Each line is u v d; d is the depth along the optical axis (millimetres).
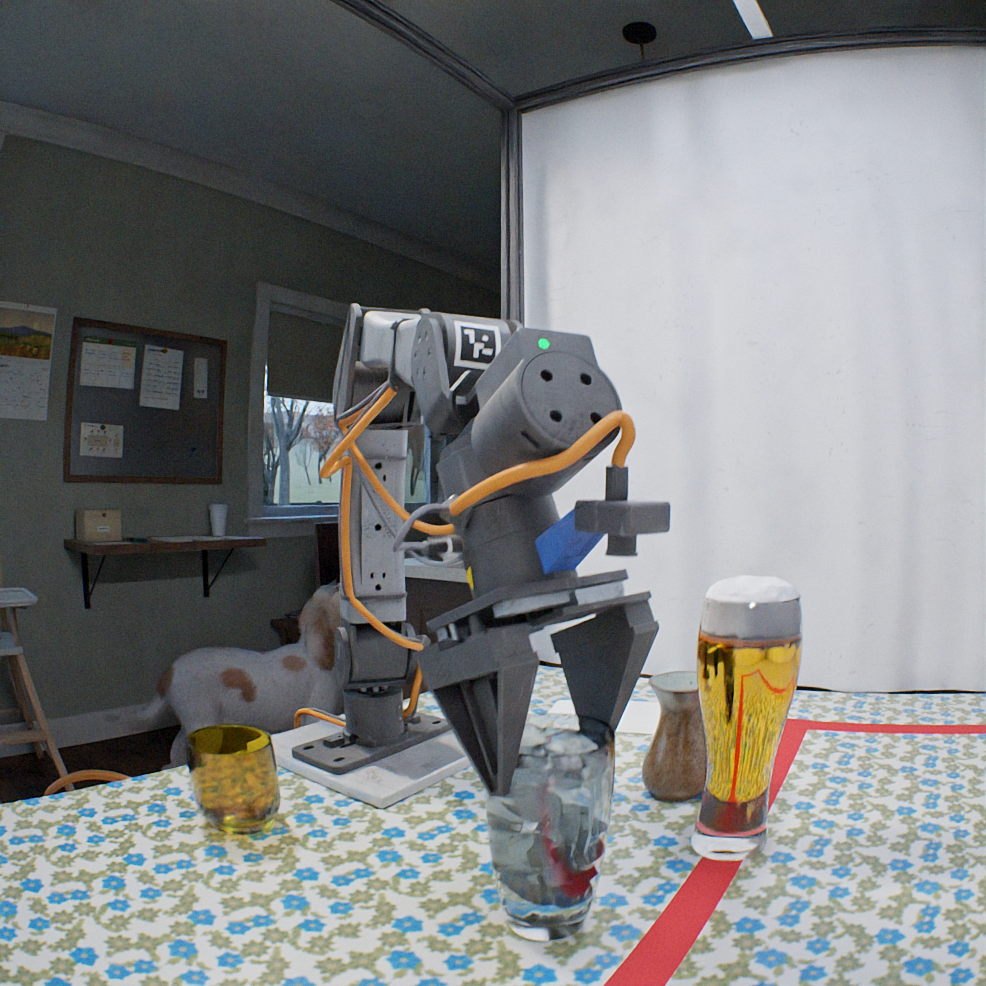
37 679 2117
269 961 302
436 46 927
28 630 2112
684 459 992
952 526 777
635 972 307
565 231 1116
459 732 352
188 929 317
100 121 2170
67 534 2313
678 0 1722
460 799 581
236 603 3070
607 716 394
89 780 1916
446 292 4527
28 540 2149
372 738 660
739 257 945
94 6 1404
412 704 687
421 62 2162
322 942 333
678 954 321
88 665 2345
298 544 3430
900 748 600
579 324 1096
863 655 827
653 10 1798
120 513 2380
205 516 2939
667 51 2049
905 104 779
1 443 2047
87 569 2382
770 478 923
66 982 217
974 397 756
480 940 350
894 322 816
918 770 534
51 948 244
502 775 336
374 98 2409
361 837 492
